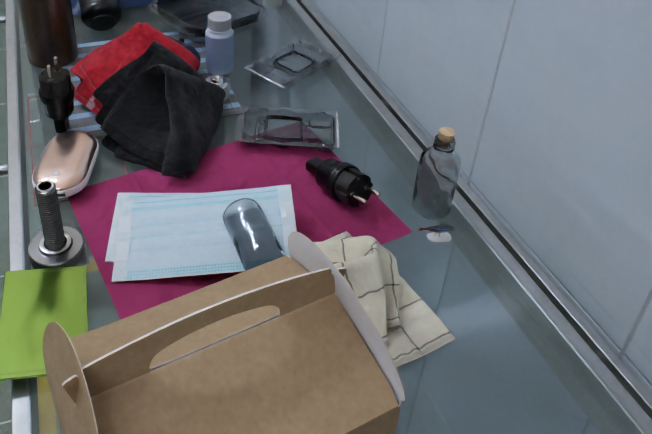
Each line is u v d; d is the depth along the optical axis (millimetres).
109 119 794
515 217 757
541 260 725
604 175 620
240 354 436
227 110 856
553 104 672
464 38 803
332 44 1006
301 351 444
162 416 407
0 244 1819
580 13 620
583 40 621
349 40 1120
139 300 609
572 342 572
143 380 416
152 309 499
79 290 609
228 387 423
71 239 650
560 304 624
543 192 705
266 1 1104
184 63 839
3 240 1832
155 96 807
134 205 693
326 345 449
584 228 655
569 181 665
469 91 808
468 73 805
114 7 1009
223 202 682
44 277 618
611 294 633
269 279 509
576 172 654
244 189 692
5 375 531
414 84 933
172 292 616
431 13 865
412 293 611
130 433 399
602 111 611
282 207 665
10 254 658
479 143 805
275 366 436
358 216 698
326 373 439
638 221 590
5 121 2296
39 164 735
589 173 638
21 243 670
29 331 568
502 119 754
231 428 410
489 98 773
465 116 824
